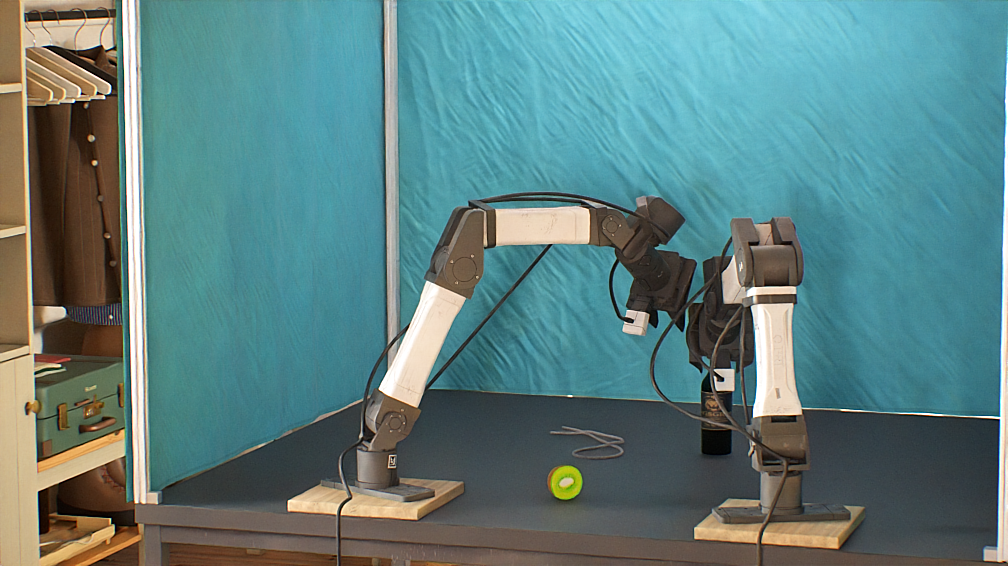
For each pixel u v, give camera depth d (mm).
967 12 4667
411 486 4005
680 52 4844
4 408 6197
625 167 4907
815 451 4422
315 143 4714
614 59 4887
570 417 4761
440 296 3983
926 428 4633
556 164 4951
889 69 4721
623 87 4889
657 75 4865
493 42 4963
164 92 4098
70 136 6960
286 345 4615
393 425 3975
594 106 4914
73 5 7420
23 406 6288
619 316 4087
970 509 3952
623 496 4059
